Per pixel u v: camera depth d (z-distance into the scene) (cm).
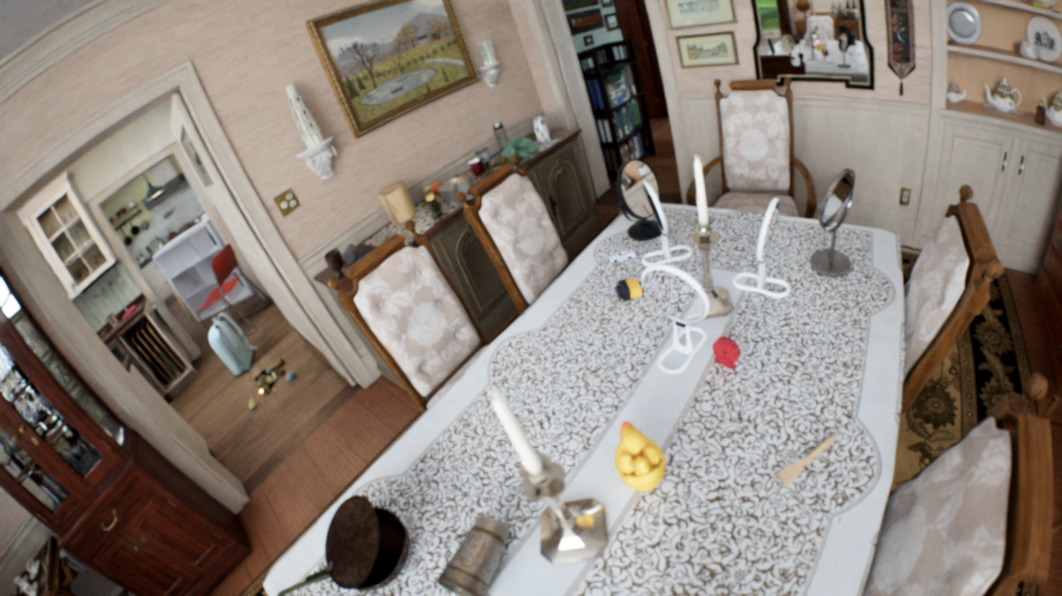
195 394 305.8
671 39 217.3
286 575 72.2
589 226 306.7
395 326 133.7
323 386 257.5
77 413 100.1
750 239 121.3
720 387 83.5
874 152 178.7
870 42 143.5
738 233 125.8
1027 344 109.6
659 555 60.2
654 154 407.2
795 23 164.6
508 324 251.4
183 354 329.2
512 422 47.5
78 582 104.7
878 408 64.1
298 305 210.6
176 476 147.5
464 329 155.4
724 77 213.1
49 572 77.3
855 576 43.6
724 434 74.4
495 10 256.5
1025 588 49.2
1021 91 107.8
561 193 276.9
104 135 115.9
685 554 58.8
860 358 74.7
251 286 456.8
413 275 139.2
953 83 134.7
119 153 268.5
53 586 73.1
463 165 269.0
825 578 46.2
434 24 223.5
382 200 215.8
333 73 183.7
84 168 242.8
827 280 96.3
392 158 228.7
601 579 59.9
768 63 189.5
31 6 51.0
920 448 109.1
